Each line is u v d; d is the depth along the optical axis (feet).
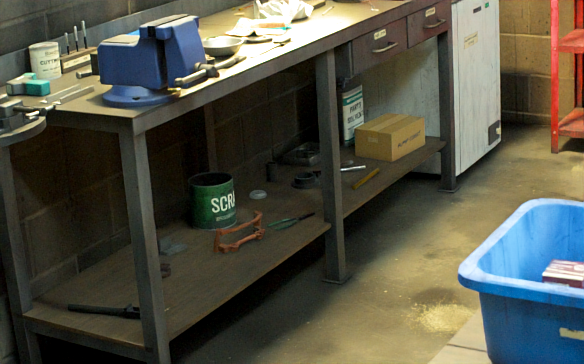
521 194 15.166
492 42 16.394
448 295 12.275
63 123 9.672
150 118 9.275
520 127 18.180
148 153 12.727
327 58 11.968
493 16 16.322
